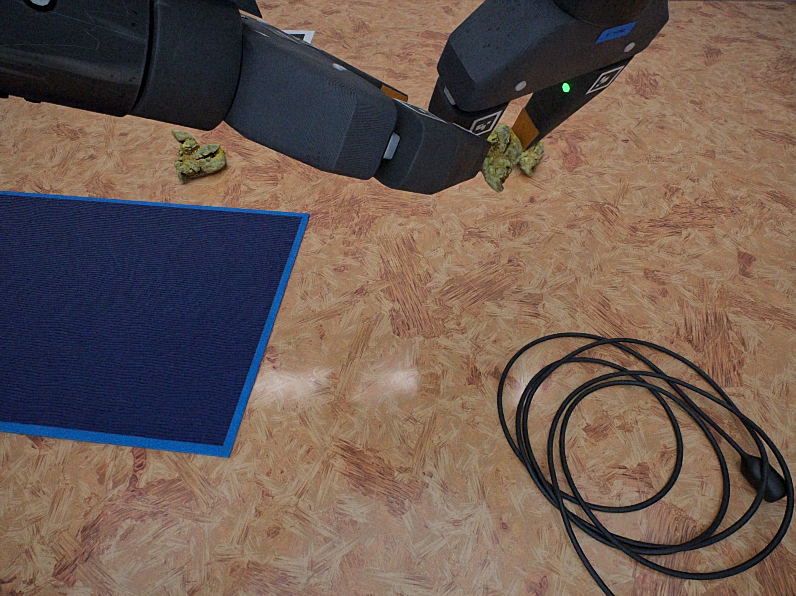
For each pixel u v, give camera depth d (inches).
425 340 14.35
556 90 11.51
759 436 12.43
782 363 13.79
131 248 16.64
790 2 30.07
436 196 18.51
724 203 18.16
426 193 7.99
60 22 5.19
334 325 14.71
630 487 11.65
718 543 10.87
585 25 8.12
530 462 12.04
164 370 13.60
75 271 15.98
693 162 19.78
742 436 12.44
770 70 24.61
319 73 6.46
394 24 28.34
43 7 5.04
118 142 20.89
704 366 13.74
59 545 10.91
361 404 13.06
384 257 16.50
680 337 14.37
